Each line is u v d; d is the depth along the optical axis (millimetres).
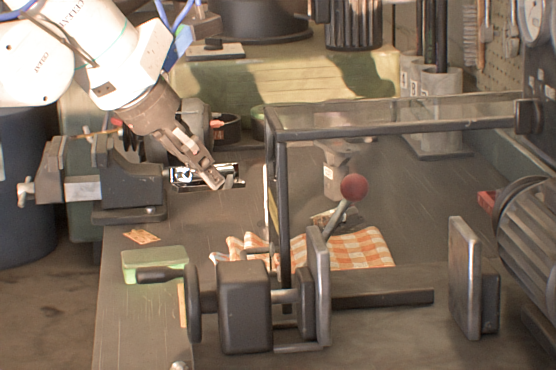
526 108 1216
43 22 1379
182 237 1950
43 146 4544
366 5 2583
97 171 4347
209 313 1298
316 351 1287
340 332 1334
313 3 2604
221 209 2088
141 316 1634
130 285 1749
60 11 1395
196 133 2241
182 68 2548
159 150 2252
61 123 4279
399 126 1330
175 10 4402
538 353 1262
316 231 1317
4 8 4558
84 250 4636
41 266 4479
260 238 1874
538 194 1335
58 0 1389
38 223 4535
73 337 3827
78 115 4284
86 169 4341
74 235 4404
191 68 2550
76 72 1452
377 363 1253
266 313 1275
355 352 1281
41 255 4561
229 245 1831
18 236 4464
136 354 1514
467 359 1254
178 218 2048
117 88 1458
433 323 1348
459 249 1310
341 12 2589
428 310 1385
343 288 1462
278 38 2732
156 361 1492
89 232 4407
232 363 1266
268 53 2622
